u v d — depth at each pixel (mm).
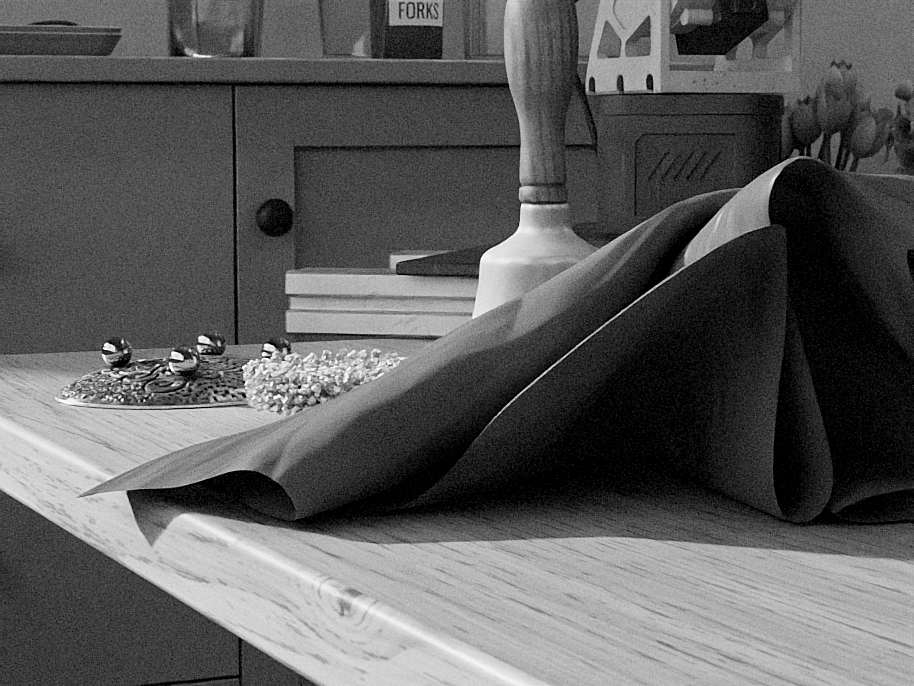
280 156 2049
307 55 2508
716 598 467
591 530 546
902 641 427
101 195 1984
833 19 2782
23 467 729
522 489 609
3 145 1946
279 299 2060
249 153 2037
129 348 828
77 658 2011
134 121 1991
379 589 477
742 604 461
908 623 443
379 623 458
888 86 2823
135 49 2428
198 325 2031
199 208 2022
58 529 1994
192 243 2022
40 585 1991
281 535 541
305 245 2074
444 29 2572
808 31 2769
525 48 771
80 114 1971
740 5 1040
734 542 530
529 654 417
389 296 1046
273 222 2017
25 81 1953
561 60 772
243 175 2036
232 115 2038
